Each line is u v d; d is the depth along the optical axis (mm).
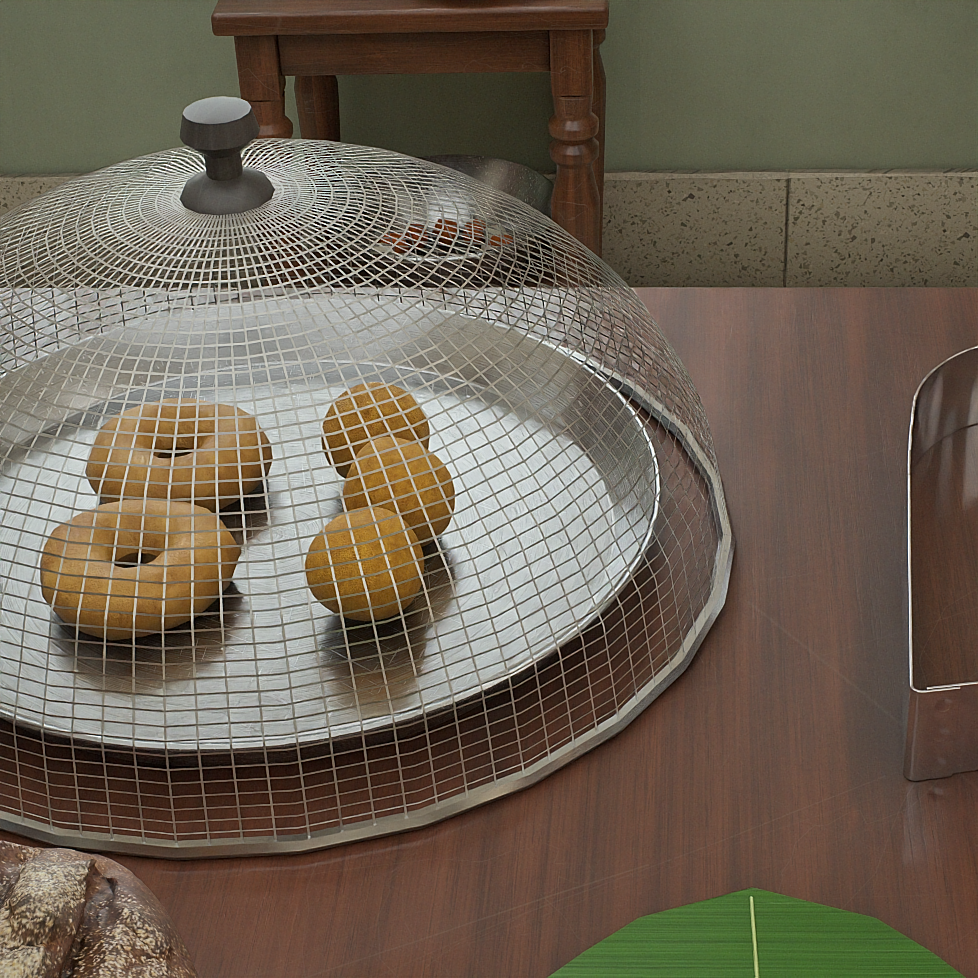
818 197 2421
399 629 730
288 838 642
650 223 2456
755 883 626
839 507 785
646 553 766
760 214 2439
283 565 765
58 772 639
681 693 700
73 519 758
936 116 2368
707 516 725
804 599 739
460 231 2337
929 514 778
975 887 620
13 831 654
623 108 2394
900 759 668
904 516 748
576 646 723
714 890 624
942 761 656
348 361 883
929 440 812
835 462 810
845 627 725
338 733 654
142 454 791
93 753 684
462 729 690
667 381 865
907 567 699
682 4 2321
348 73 1996
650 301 921
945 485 794
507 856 640
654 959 590
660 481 762
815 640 720
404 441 762
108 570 729
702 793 659
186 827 657
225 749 652
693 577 753
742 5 2316
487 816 655
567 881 630
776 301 916
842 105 2370
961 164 2397
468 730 689
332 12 1938
